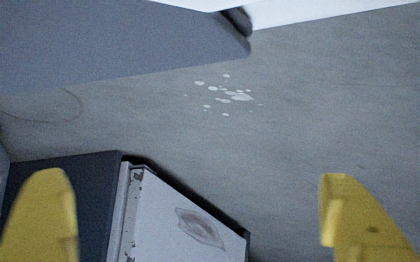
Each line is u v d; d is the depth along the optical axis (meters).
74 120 2.312
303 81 2.017
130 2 0.360
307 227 2.800
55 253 0.150
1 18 0.381
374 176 2.419
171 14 0.364
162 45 0.386
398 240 0.155
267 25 0.399
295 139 2.275
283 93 2.074
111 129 2.336
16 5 0.370
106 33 0.382
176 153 2.423
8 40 0.396
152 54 0.394
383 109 2.091
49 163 2.529
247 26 0.389
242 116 2.195
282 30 1.845
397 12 1.747
